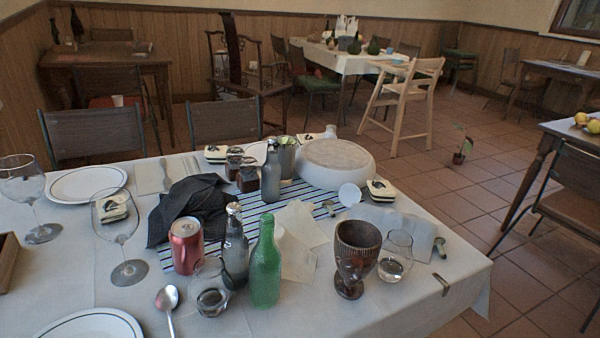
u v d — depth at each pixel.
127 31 3.071
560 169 1.401
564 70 3.427
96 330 0.546
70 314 0.555
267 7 3.646
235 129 1.541
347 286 0.662
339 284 0.668
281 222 0.829
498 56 4.813
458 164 2.875
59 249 0.703
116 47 2.576
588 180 1.311
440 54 5.019
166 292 0.625
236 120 1.532
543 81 4.344
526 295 1.643
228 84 2.732
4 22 1.607
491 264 0.778
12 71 1.656
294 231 0.805
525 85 3.965
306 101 4.133
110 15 3.009
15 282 0.622
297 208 0.870
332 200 0.894
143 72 2.335
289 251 0.738
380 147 3.082
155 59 2.328
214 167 1.062
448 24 4.922
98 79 1.861
